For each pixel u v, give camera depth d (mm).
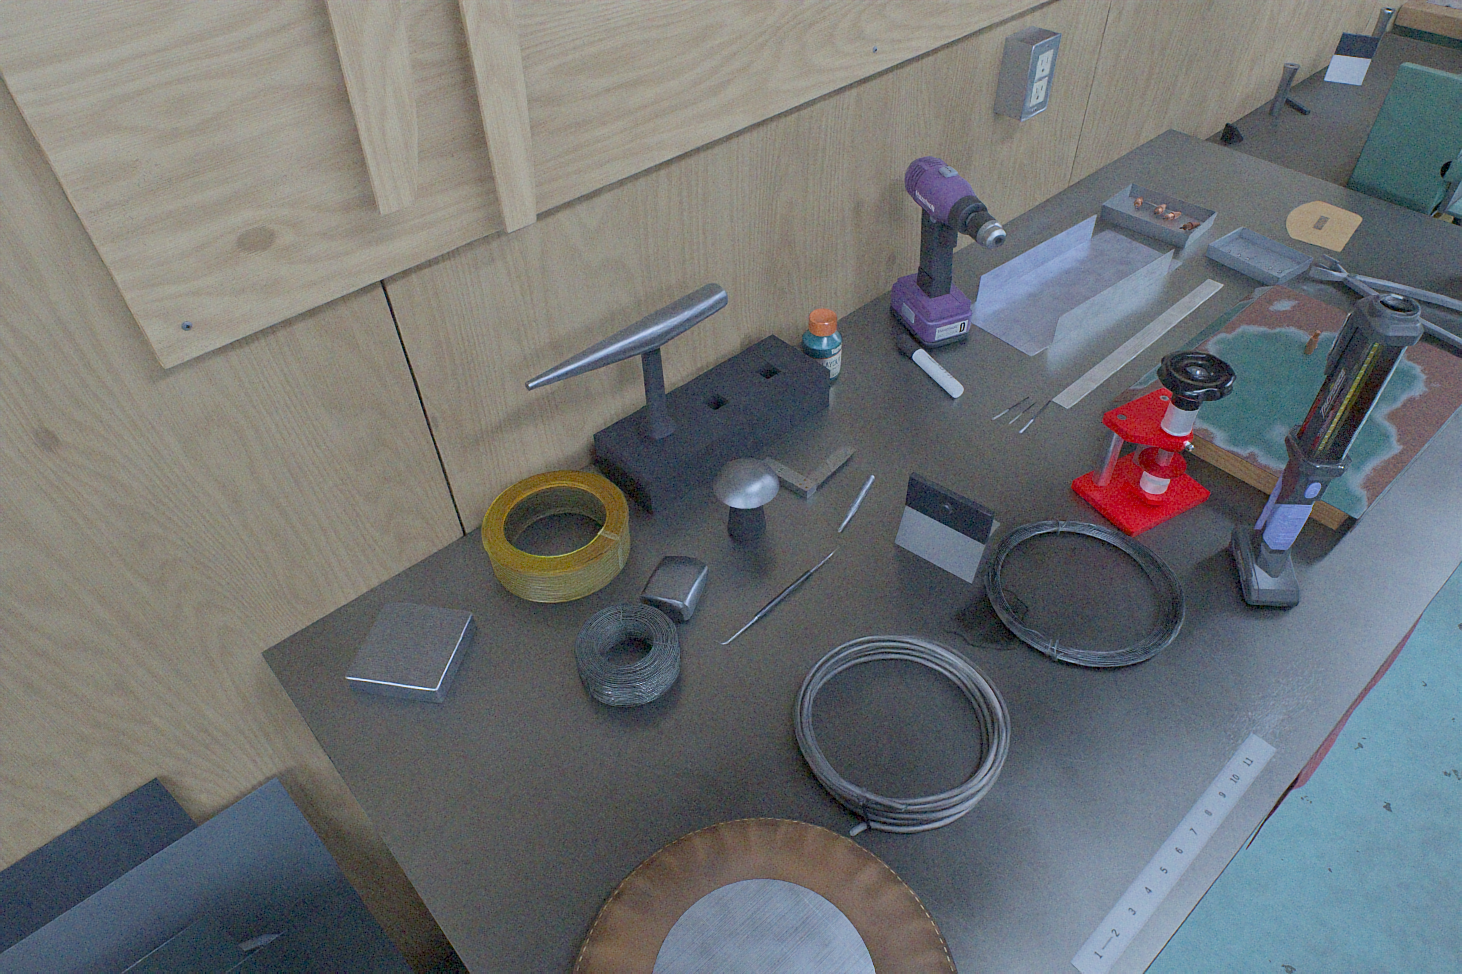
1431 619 2086
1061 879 830
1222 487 1161
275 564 983
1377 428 1160
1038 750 918
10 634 835
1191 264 1511
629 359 1178
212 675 1002
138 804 1014
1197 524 1119
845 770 909
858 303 1450
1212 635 1007
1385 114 1695
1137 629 1015
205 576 935
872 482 1176
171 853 1072
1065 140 1614
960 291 1368
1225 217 1610
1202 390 986
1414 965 1590
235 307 799
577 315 1084
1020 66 1357
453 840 870
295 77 739
